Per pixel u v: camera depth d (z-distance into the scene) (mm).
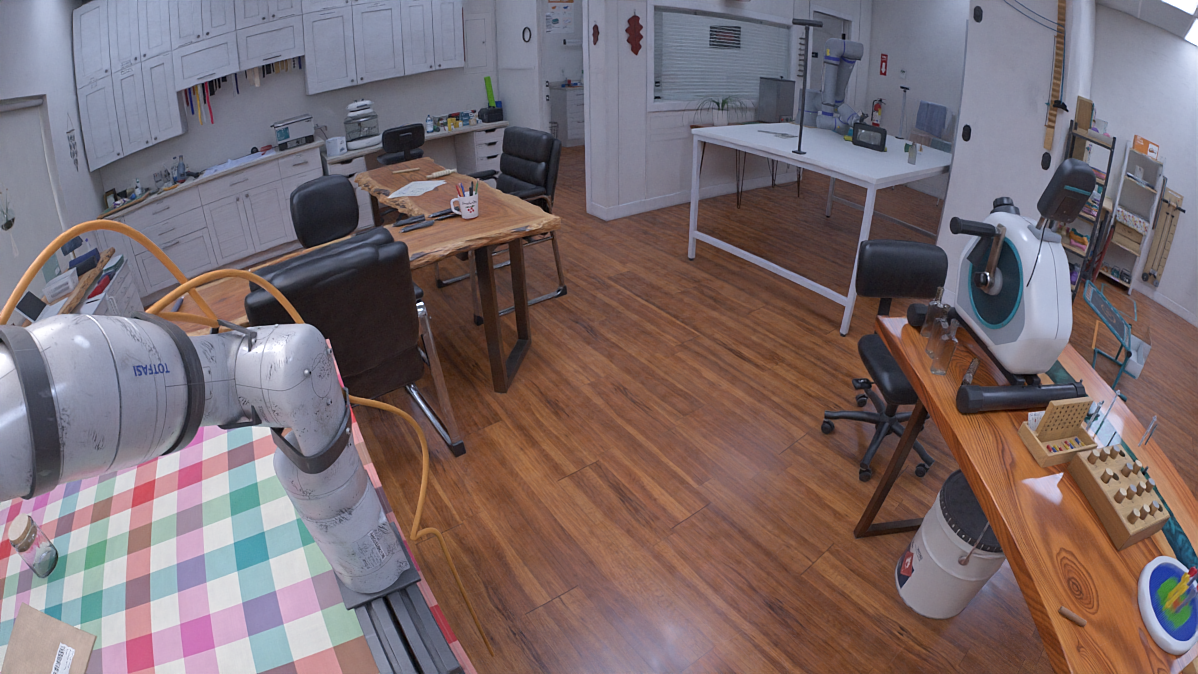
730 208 4599
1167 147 2670
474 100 4990
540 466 1959
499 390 2330
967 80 2359
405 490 1828
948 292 3010
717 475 1905
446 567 1546
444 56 4226
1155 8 1802
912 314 1321
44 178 1832
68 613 387
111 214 2728
